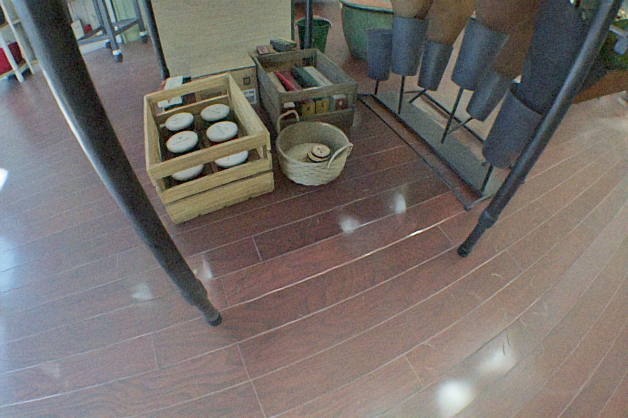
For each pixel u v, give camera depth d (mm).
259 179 741
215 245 682
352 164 883
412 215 754
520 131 540
